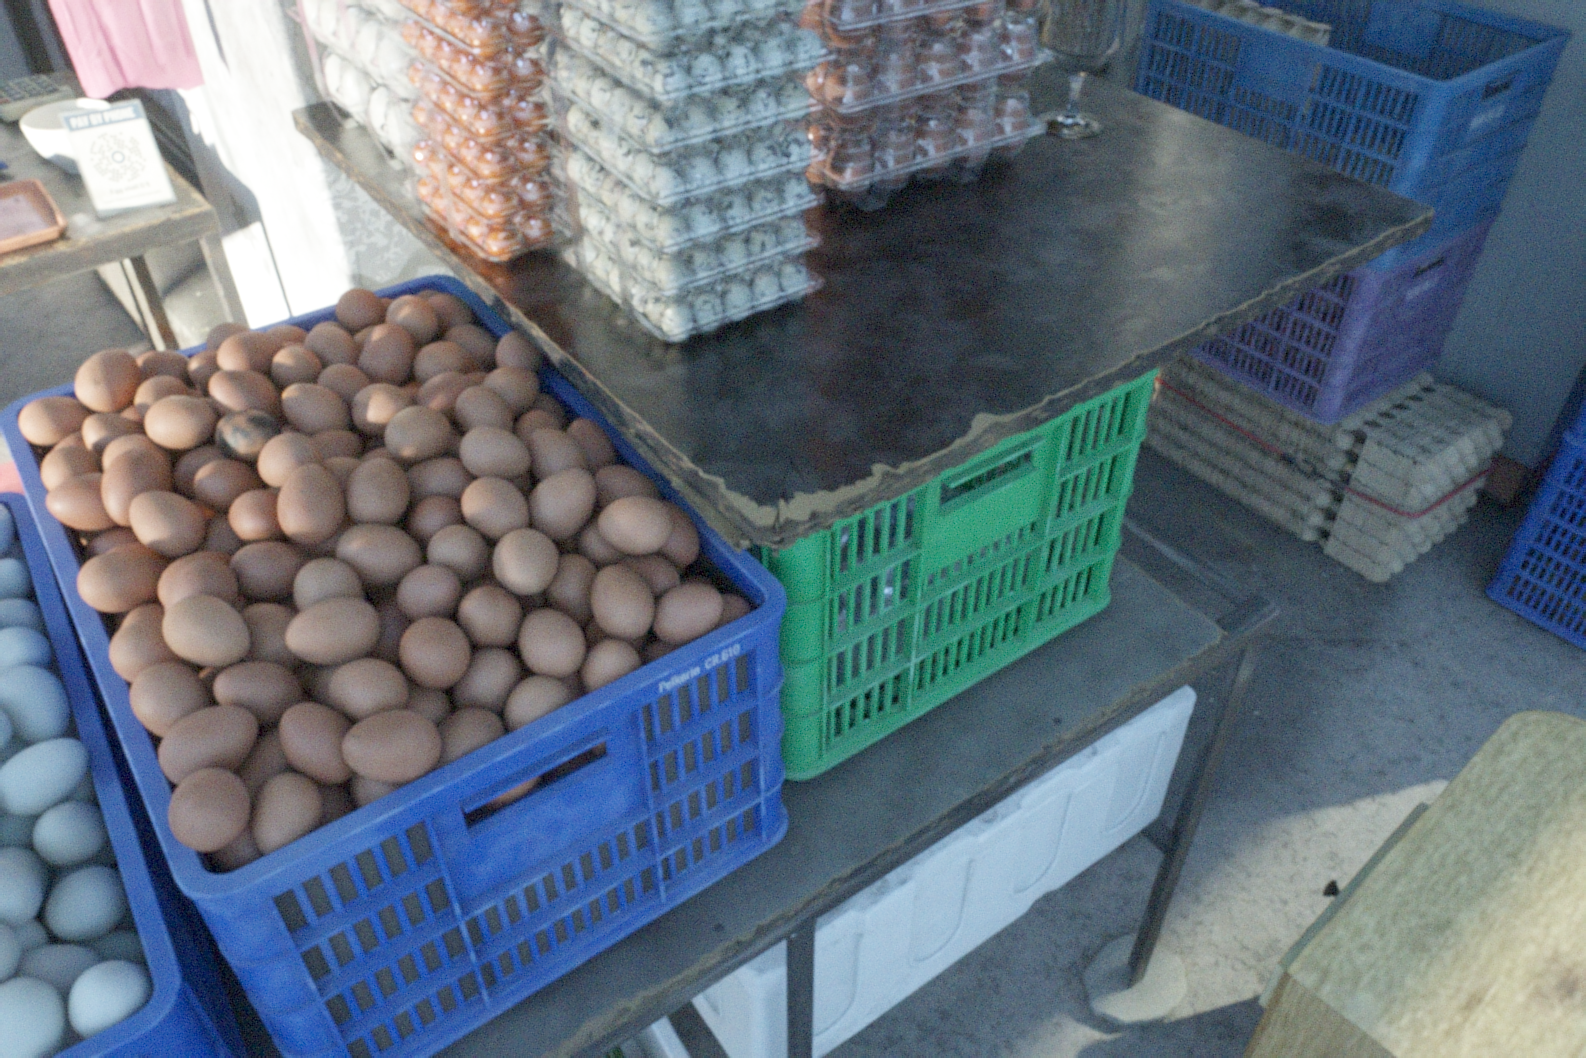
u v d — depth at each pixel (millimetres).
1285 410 2419
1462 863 1205
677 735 863
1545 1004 1092
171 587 804
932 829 1052
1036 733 1118
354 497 858
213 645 763
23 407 1039
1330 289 2187
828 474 865
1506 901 1172
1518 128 2194
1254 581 2422
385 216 1559
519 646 862
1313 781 2043
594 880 903
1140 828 1543
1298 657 2262
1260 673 2231
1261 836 1958
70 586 867
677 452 884
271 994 754
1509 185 2310
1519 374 2445
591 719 788
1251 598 1278
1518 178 2293
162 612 840
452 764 745
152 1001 716
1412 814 1285
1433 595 2391
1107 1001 1719
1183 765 2068
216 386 941
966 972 1776
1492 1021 1079
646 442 919
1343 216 1178
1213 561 2468
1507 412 2360
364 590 914
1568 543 2215
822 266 1100
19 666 879
